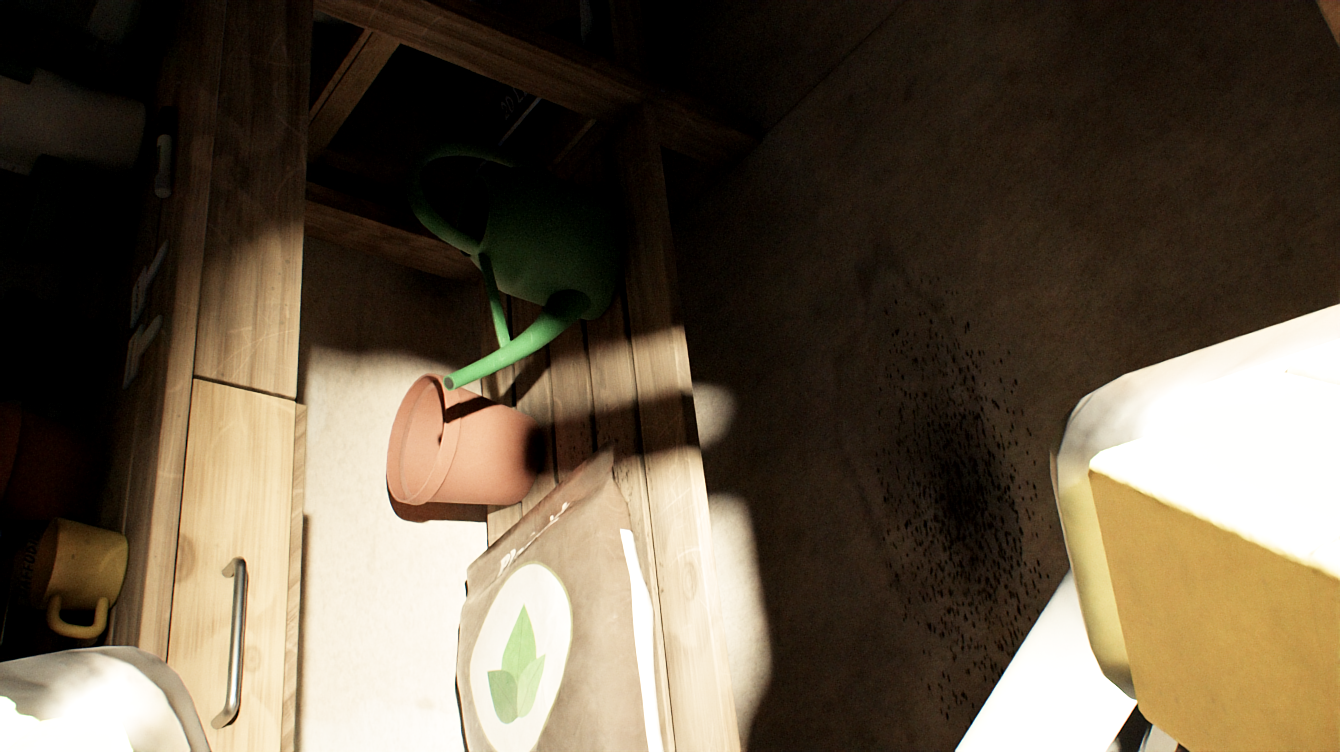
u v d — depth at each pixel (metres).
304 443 1.375
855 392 1.807
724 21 2.304
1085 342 1.513
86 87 1.632
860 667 1.678
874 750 1.626
